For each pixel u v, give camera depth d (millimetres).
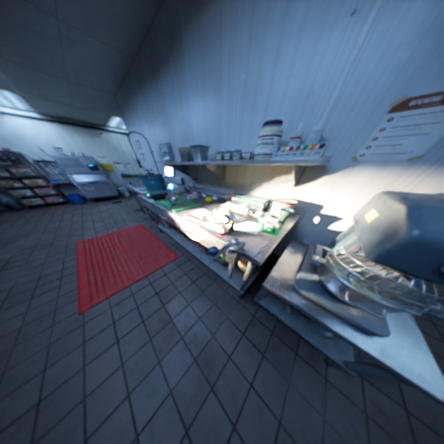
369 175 605
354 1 424
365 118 529
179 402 555
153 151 2054
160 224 1840
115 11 870
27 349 706
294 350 721
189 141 1343
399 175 547
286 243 1177
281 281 648
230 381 612
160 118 1473
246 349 721
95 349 711
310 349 726
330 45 496
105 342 739
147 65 1184
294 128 702
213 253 329
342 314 474
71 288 1059
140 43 1094
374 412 541
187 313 893
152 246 1618
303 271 665
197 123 1144
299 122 675
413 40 395
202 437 484
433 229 245
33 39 1076
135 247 1592
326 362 669
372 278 519
